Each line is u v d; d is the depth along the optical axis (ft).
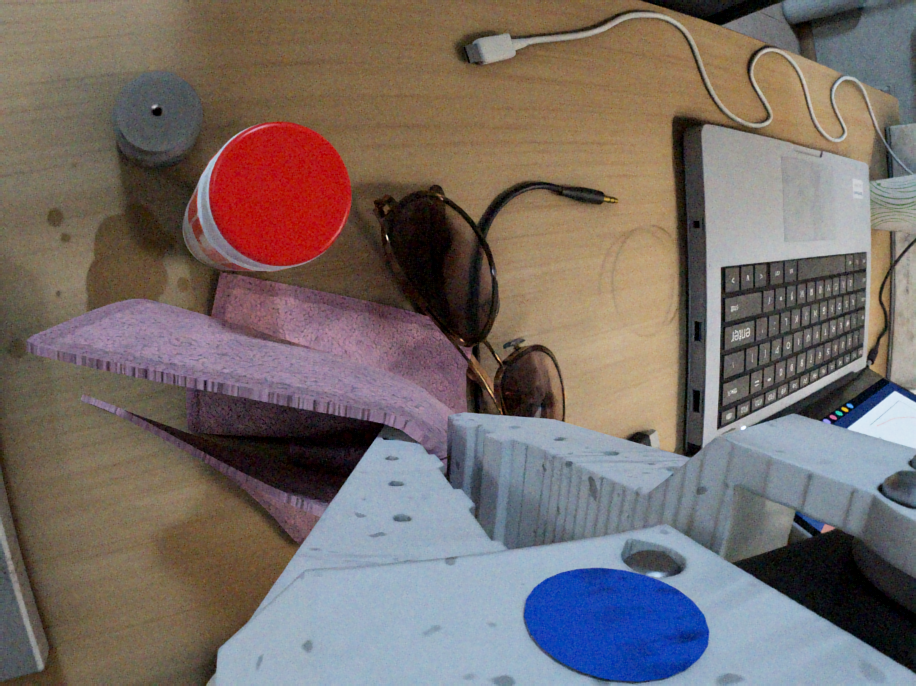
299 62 0.650
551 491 0.244
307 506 0.312
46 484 0.543
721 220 1.046
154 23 0.549
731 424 1.148
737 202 1.073
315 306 0.695
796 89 1.298
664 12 0.988
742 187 1.080
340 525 0.166
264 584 0.700
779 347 1.221
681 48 1.023
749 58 1.162
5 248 0.497
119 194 0.561
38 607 0.539
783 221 1.188
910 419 1.301
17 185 0.496
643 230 1.004
